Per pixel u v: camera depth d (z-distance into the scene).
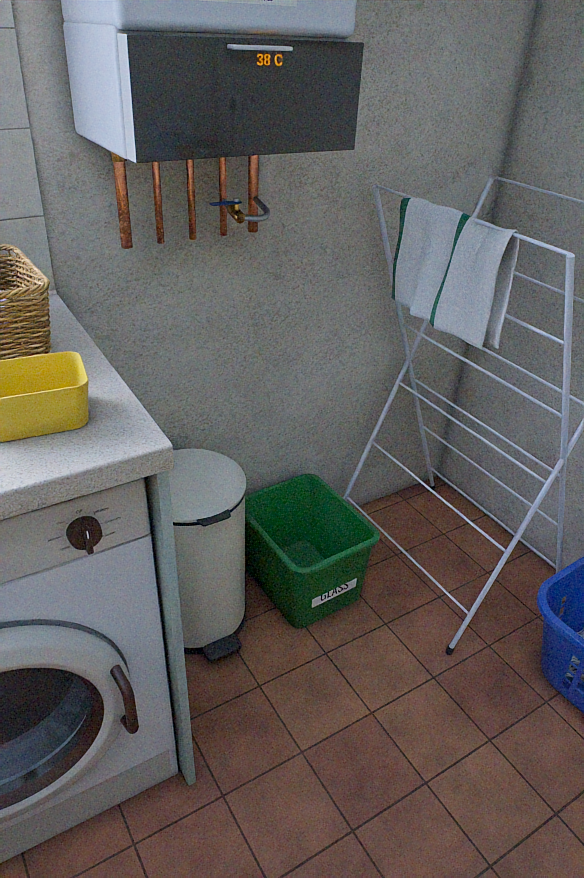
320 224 1.508
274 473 1.861
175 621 1.046
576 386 1.710
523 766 1.414
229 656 1.631
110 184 1.210
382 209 1.582
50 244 1.207
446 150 1.592
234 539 1.489
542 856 1.254
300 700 1.534
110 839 1.248
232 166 1.320
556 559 1.756
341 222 1.537
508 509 2.056
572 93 1.493
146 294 1.365
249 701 1.525
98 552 0.929
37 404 0.801
